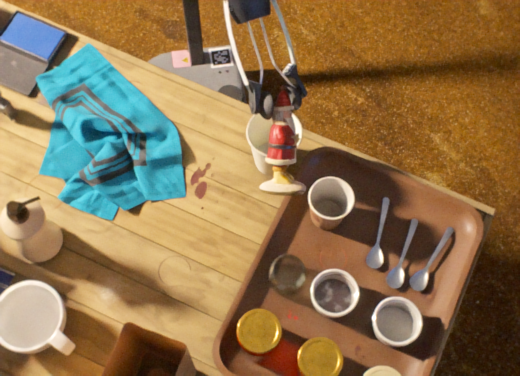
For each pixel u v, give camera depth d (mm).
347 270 1260
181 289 1248
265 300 1240
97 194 1302
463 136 2198
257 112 1045
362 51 2298
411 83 2259
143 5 2349
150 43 2300
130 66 1400
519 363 1963
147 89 1383
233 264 1265
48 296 1213
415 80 2263
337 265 1263
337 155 1318
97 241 1277
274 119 1059
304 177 1305
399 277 1252
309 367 1116
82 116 1314
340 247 1274
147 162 1306
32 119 1358
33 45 1398
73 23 2323
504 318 2005
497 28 2332
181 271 1259
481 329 1994
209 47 2115
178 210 1298
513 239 2085
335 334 1221
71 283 1250
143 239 1279
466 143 2190
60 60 1403
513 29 2331
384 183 1311
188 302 1240
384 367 1117
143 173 1307
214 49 2110
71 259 1265
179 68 2086
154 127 1340
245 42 2305
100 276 1255
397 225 1289
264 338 1131
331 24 2332
